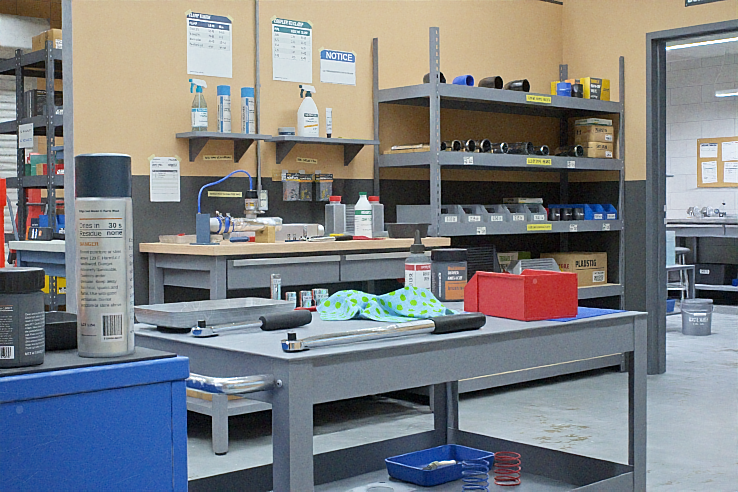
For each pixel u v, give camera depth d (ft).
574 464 6.462
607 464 6.276
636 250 21.403
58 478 3.652
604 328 5.794
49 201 21.504
